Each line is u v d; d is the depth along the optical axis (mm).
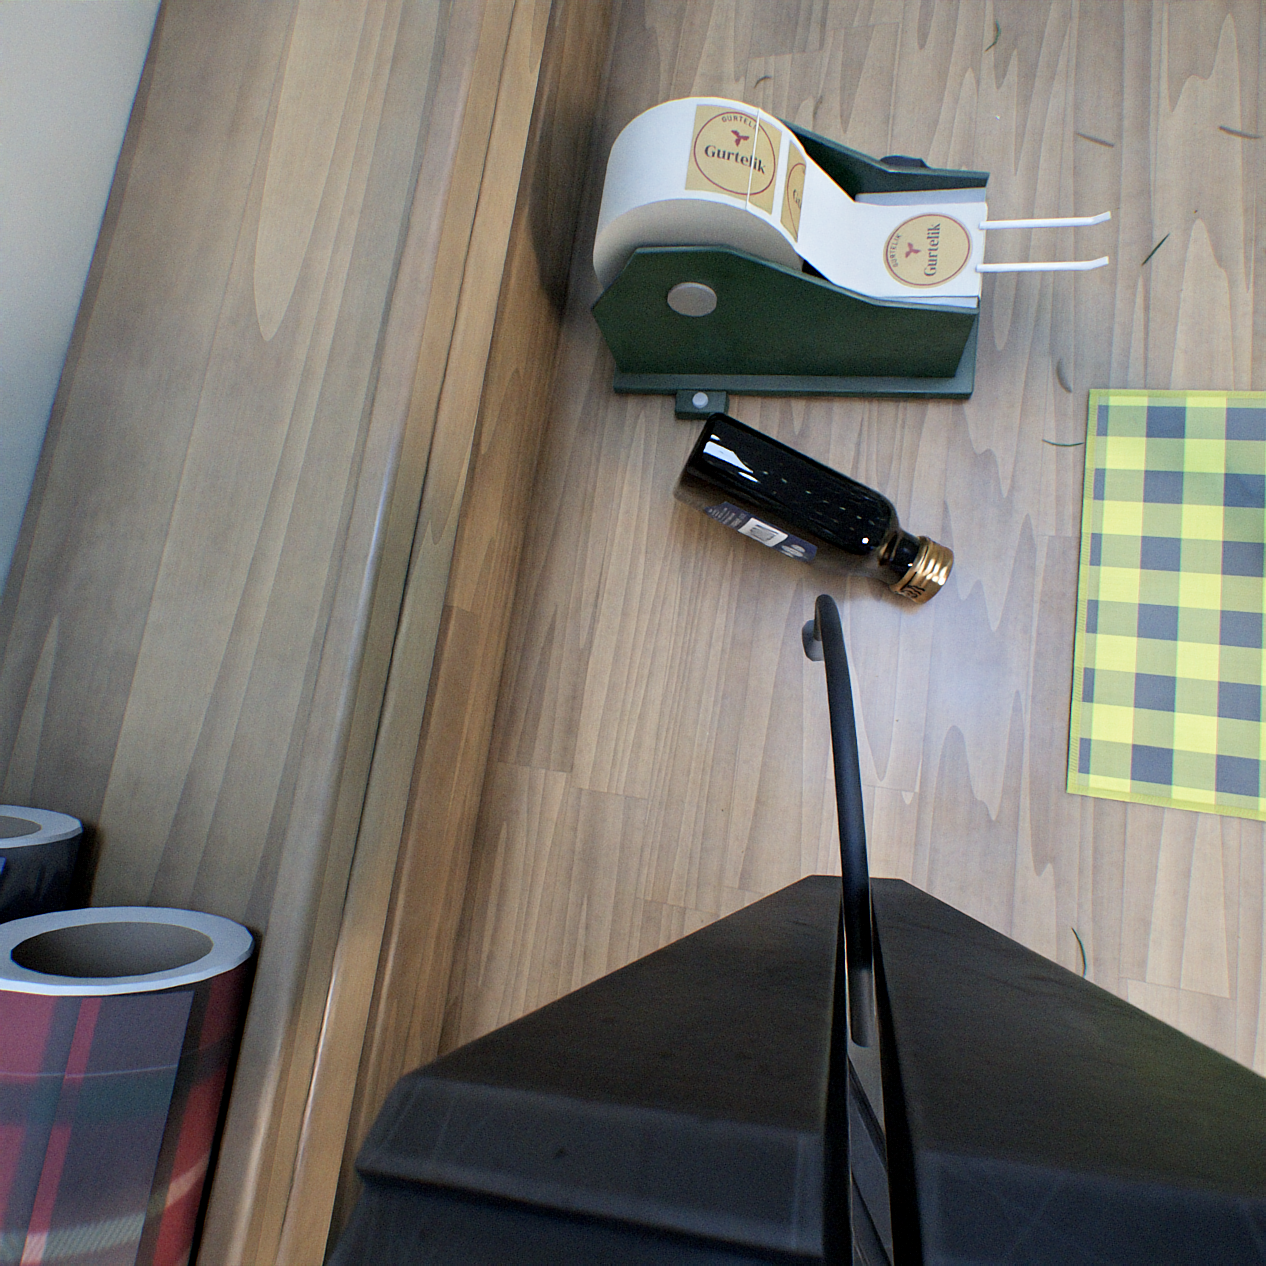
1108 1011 55
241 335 158
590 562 426
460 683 378
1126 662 349
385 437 130
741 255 311
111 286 171
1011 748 356
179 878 139
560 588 428
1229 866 326
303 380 152
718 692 395
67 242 170
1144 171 388
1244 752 331
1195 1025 319
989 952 72
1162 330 372
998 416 384
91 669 153
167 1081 103
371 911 137
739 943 75
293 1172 124
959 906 350
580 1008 55
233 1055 130
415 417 134
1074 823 344
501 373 387
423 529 141
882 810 365
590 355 450
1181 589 349
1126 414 368
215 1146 128
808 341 368
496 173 154
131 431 161
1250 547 345
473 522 374
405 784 144
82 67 170
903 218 347
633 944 383
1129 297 379
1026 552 370
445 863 382
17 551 164
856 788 114
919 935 79
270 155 166
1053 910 340
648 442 431
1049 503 371
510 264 392
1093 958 333
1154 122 391
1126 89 398
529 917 399
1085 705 350
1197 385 364
